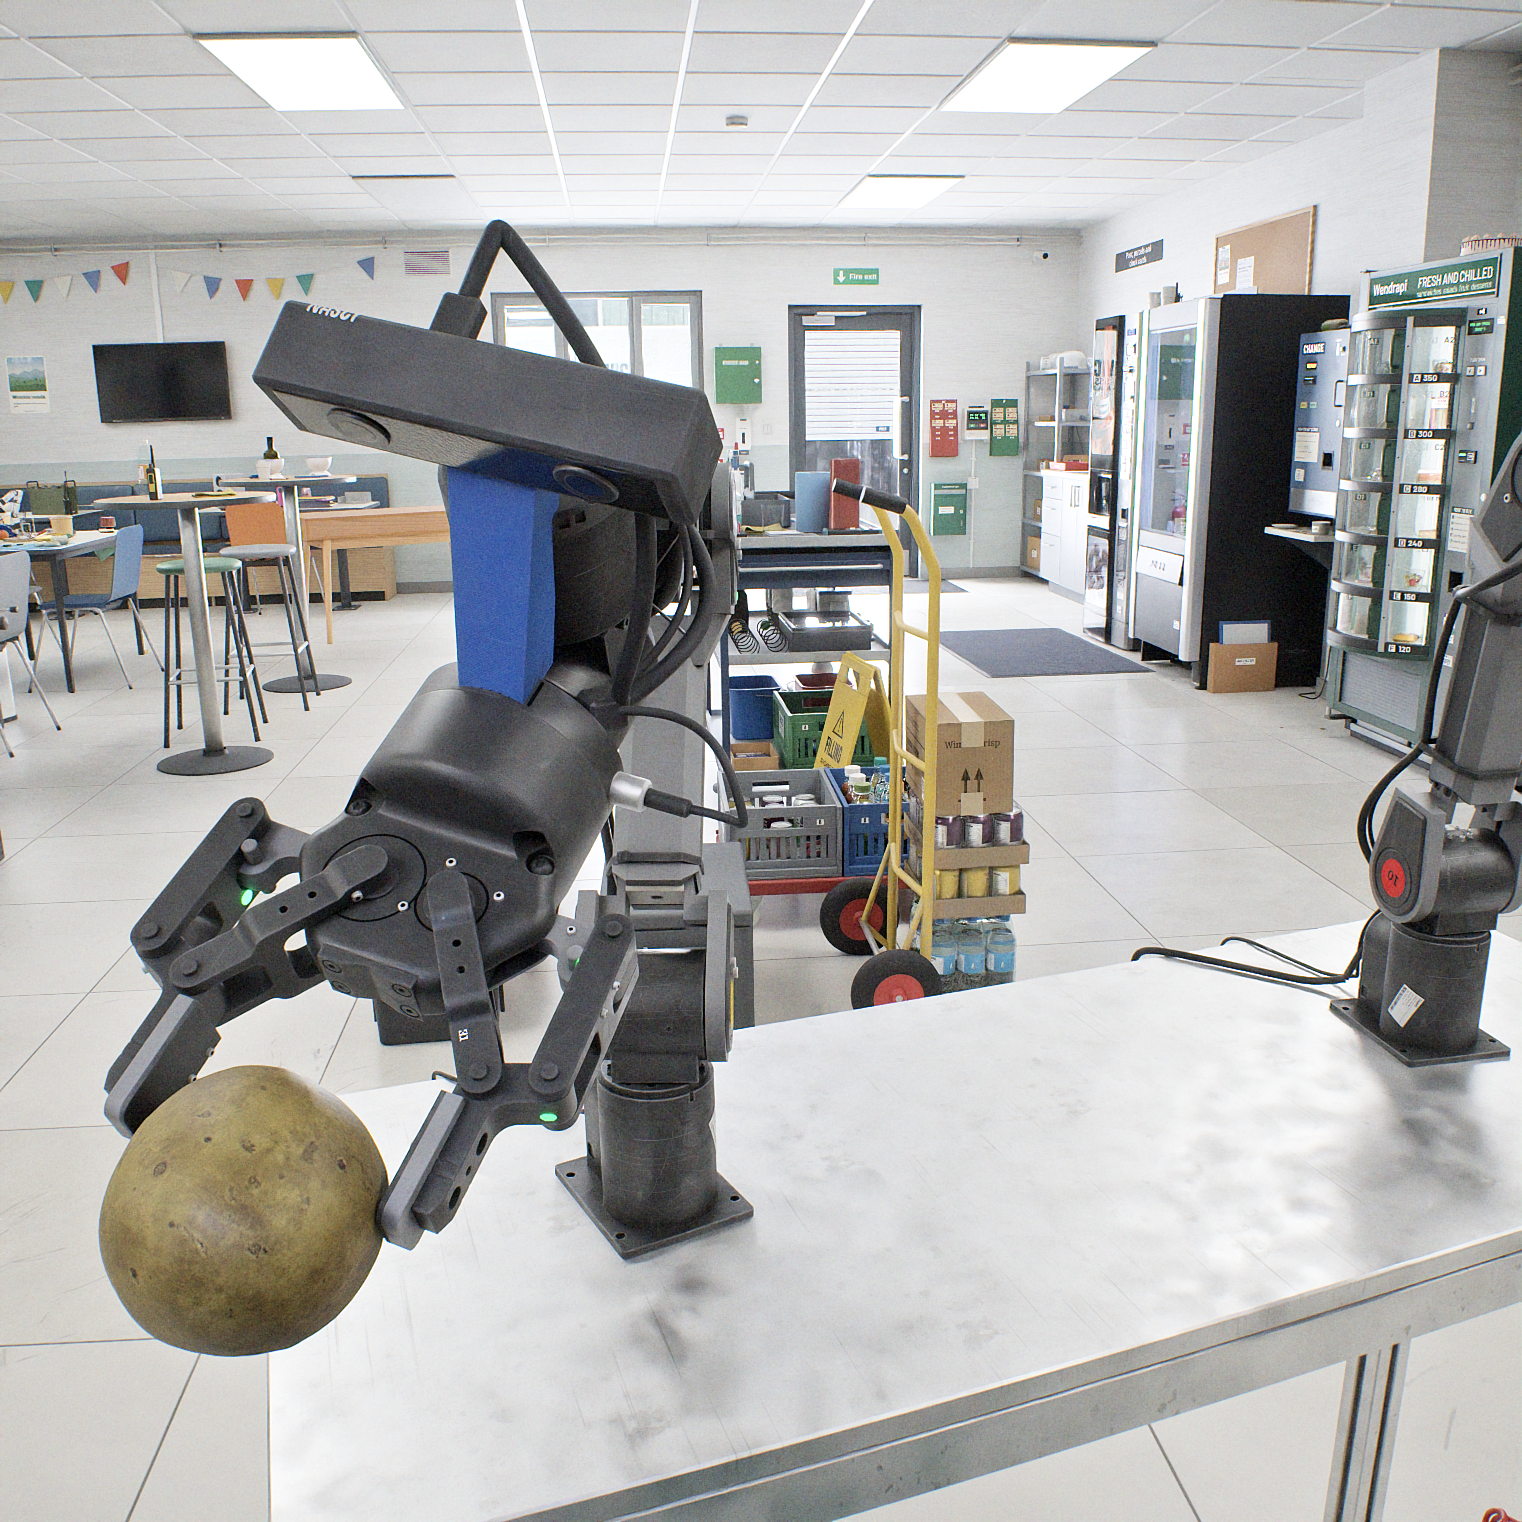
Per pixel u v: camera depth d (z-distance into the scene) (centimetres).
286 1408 59.2
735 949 283.2
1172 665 705.7
